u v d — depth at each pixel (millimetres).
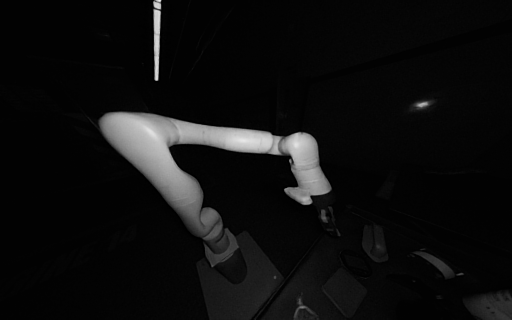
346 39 1564
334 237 446
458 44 1074
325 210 278
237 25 2709
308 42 1876
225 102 4564
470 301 268
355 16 1432
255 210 1384
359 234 450
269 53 2428
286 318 276
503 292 234
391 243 413
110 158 1610
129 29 3529
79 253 1041
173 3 2853
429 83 1260
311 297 304
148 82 7436
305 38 1883
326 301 296
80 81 1232
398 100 1460
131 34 3384
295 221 1205
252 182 1985
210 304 694
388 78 1446
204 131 241
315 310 284
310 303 295
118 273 880
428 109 1331
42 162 1314
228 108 4536
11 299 781
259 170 2412
